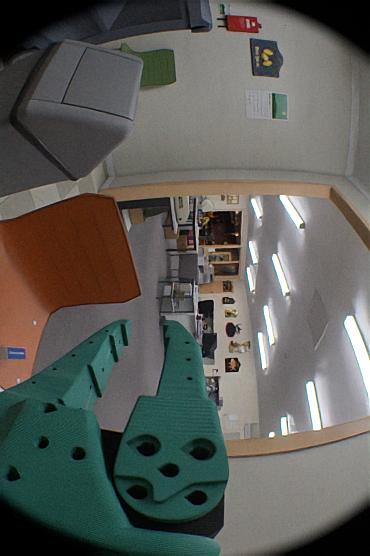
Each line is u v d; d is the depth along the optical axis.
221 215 17.399
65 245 0.679
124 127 0.532
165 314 5.328
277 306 6.242
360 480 0.528
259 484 0.621
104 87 0.500
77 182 1.912
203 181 2.241
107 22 0.684
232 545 0.454
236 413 8.036
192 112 2.121
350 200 1.946
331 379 2.963
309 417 3.543
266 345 7.477
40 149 0.533
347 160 2.244
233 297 11.974
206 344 6.051
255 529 0.491
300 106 1.950
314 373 3.610
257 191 2.244
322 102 1.868
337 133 2.066
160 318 5.399
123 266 0.756
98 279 0.780
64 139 0.524
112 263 0.743
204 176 2.375
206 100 2.028
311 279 3.923
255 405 8.168
